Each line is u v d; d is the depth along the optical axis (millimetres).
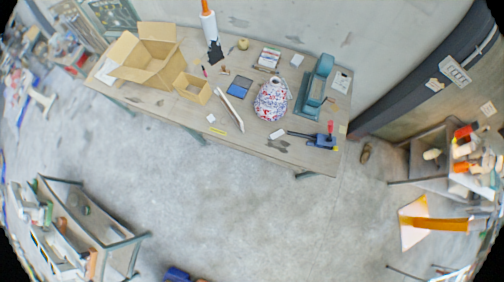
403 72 887
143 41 958
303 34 995
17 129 1724
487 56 337
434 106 957
